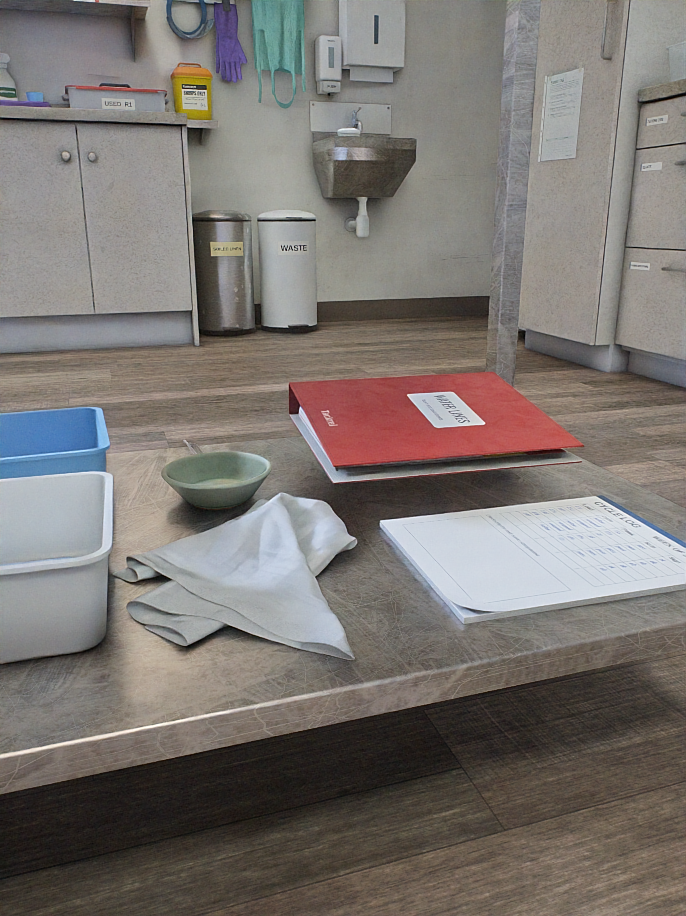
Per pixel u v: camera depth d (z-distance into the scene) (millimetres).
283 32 3401
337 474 863
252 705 517
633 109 2374
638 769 740
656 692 860
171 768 742
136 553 751
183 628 592
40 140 2793
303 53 3448
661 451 1747
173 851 645
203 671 556
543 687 869
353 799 702
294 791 712
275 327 3551
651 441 1825
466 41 3749
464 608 631
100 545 737
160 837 659
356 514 850
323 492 918
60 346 3085
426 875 621
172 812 687
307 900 598
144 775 733
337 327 3731
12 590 540
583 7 2446
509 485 941
